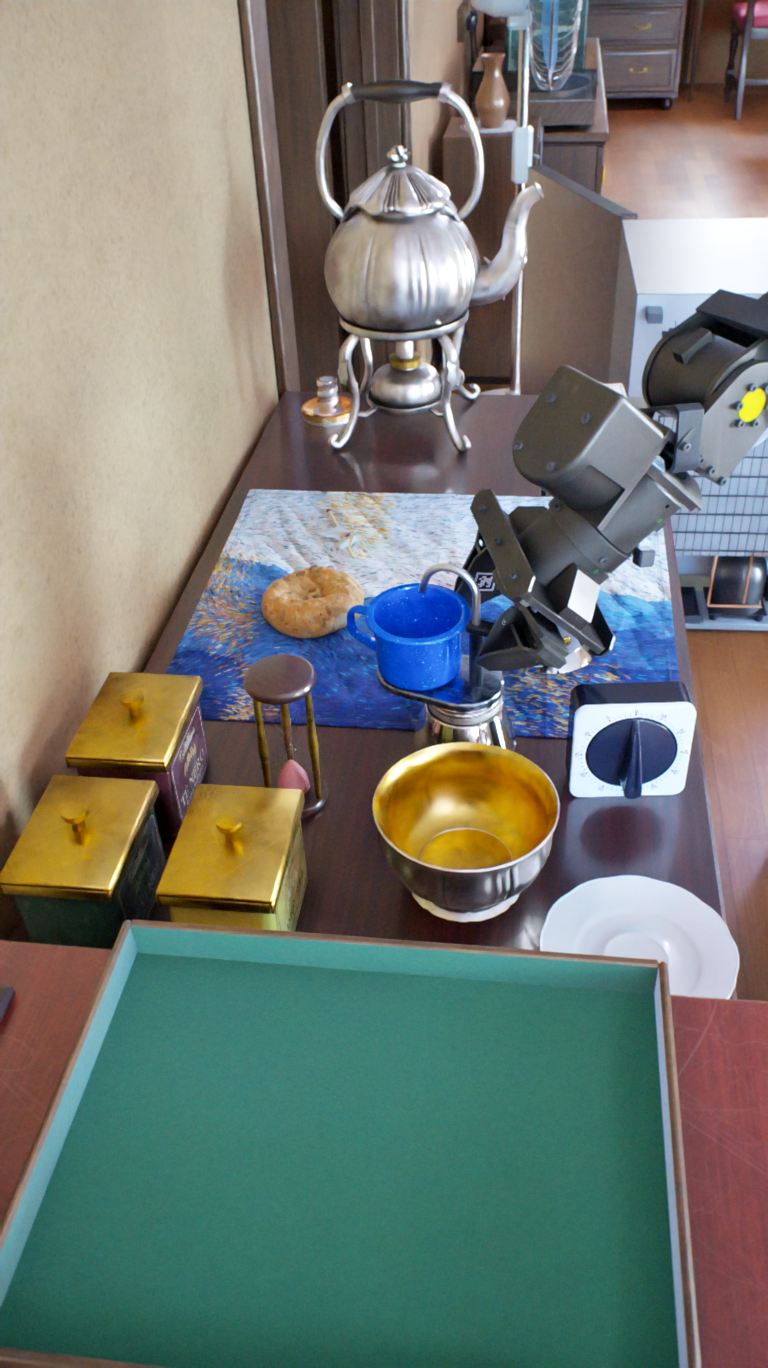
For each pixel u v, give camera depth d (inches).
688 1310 14.32
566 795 31.25
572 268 95.48
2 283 27.12
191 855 25.82
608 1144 16.94
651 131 228.91
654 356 28.09
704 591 90.57
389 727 33.84
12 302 27.67
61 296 30.42
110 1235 16.12
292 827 26.49
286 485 46.66
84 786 27.84
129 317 35.42
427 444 49.25
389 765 32.52
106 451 34.08
